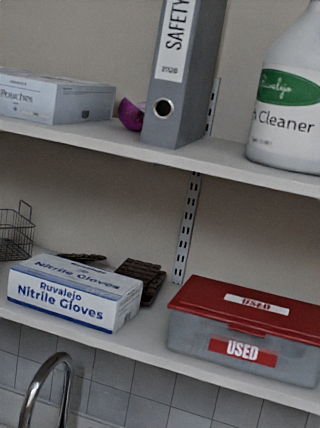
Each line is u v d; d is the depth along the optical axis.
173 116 0.967
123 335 1.048
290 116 0.933
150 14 1.259
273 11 1.181
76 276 1.101
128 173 1.339
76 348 1.452
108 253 1.390
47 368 1.185
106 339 1.023
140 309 1.168
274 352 0.962
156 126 0.978
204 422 1.381
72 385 1.328
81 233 1.402
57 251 1.431
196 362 0.995
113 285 1.088
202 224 1.307
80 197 1.386
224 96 1.242
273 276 1.278
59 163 1.387
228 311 0.992
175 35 0.942
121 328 1.074
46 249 1.415
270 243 1.268
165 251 1.345
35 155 1.403
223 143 1.173
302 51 0.914
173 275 1.334
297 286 1.266
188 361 0.994
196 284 1.091
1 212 1.460
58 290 1.062
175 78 0.954
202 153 0.991
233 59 1.223
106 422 1.462
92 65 1.320
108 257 1.391
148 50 1.275
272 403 1.320
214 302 1.021
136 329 1.080
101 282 1.092
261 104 0.971
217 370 0.979
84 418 1.471
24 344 1.497
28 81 1.034
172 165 0.926
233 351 0.980
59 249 1.428
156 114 0.973
